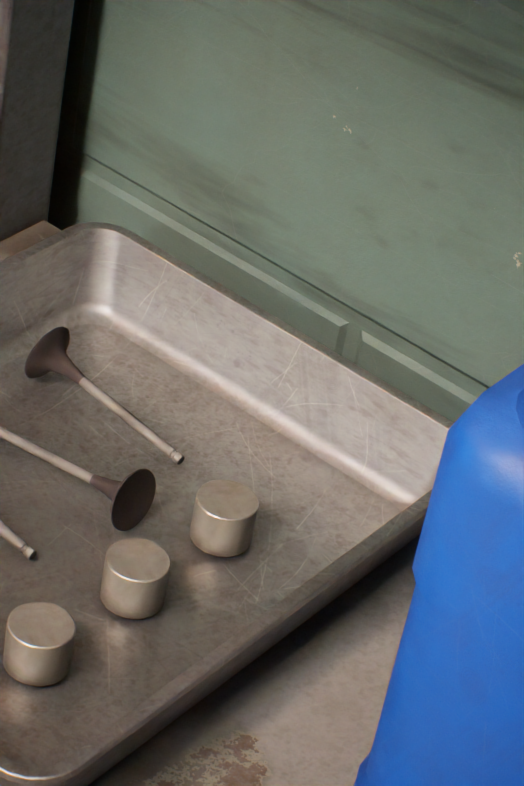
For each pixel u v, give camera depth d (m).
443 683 0.747
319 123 1.095
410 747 0.770
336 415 1.067
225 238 1.171
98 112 1.189
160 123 1.163
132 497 0.998
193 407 1.086
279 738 0.921
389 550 1.003
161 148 1.170
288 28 1.084
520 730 0.733
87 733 0.904
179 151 1.163
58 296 1.117
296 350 1.072
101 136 1.195
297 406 1.079
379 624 0.986
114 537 1.001
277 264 1.152
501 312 1.070
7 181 1.156
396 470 1.054
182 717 0.922
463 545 0.713
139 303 1.121
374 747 0.795
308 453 1.071
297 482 1.053
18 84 1.123
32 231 1.189
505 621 0.715
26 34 1.107
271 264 1.157
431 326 1.102
